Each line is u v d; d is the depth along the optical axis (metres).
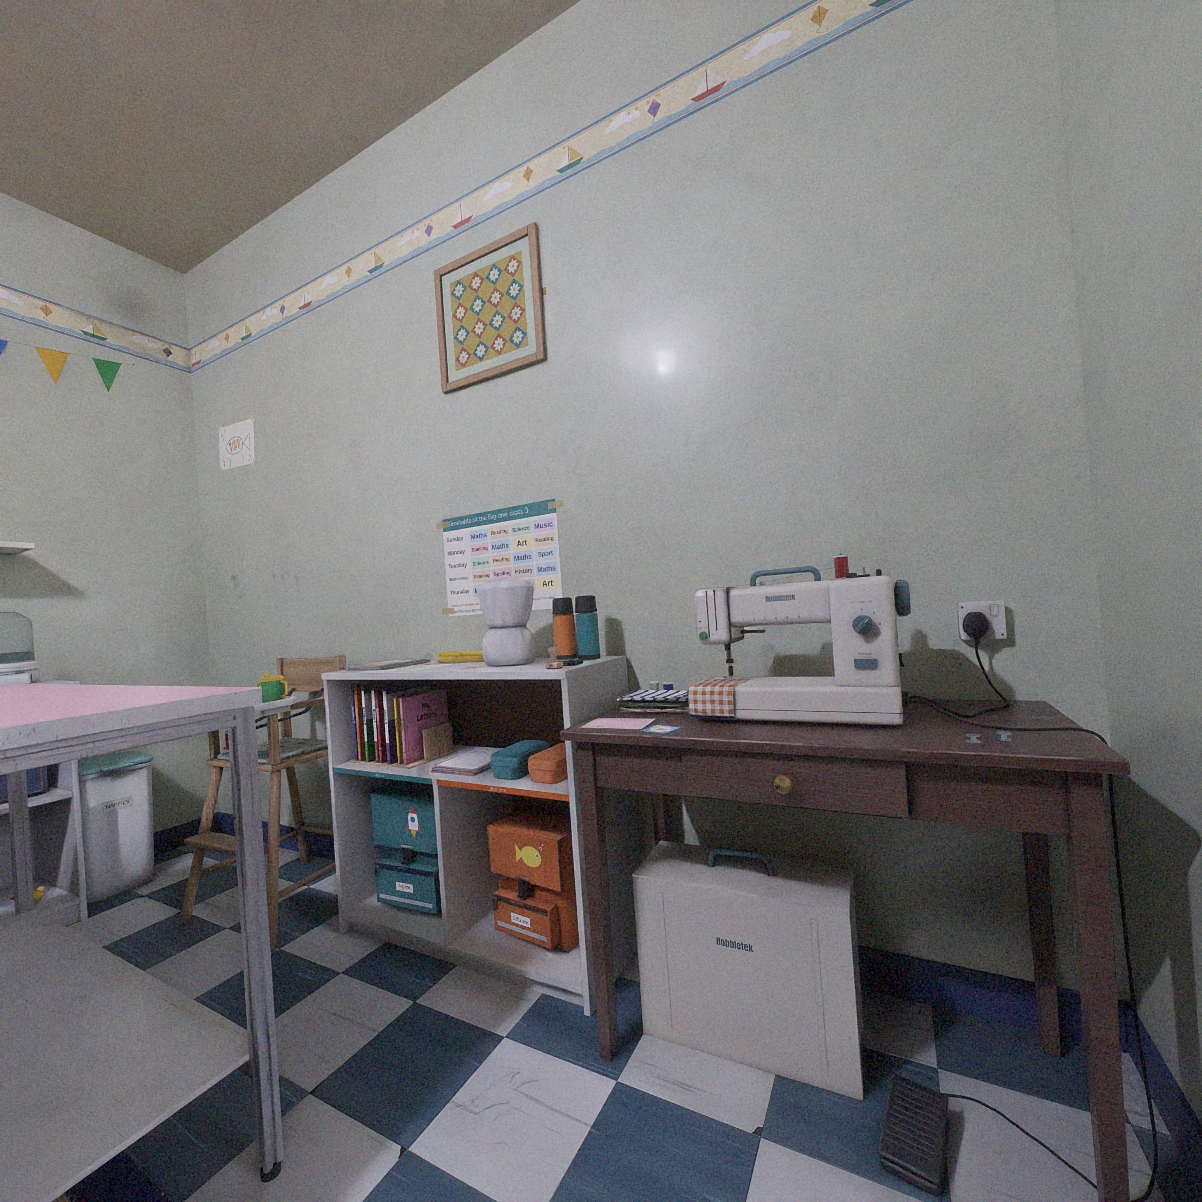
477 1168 0.999
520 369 1.845
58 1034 1.097
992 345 1.229
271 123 2.036
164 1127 1.128
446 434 2.011
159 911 2.031
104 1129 0.874
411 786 1.868
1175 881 0.912
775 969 1.146
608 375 1.689
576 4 1.706
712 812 1.569
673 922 1.244
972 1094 1.076
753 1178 0.948
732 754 1.054
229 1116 1.143
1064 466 1.175
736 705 1.171
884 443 1.336
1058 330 1.173
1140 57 0.831
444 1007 1.421
